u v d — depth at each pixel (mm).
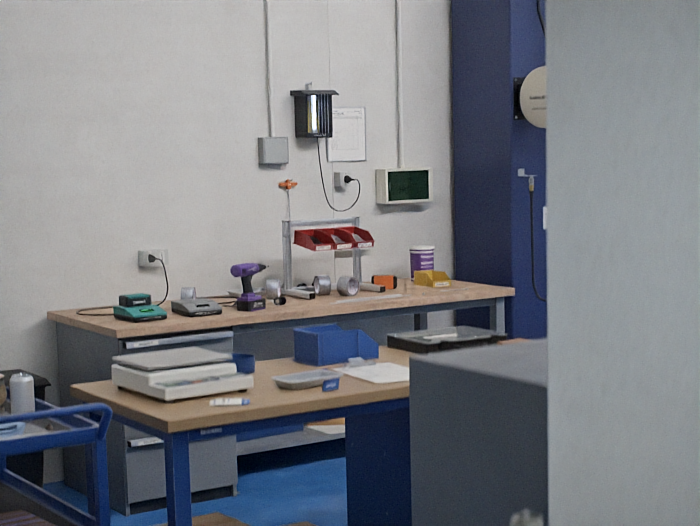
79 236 5927
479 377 2214
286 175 6480
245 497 5663
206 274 6292
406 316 6956
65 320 5657
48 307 5879
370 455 4543
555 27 1223
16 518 3895
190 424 3606
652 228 1149
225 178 6299
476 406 2228
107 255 6009
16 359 5821
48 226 5844
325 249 6093
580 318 1232
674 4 1106
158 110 6078
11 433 3699
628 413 1193
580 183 1215
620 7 1156
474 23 6720
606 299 1202
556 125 1234
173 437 3626
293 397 3850
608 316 1202
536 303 6769
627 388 1191
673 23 1109
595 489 1237
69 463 5851
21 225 5777
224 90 6252
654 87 1133
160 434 3692
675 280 1134
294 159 6496
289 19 6407
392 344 4673
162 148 6107
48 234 5848
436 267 7033
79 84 5861
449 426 2293
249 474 6041
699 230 1107
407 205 6892
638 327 1174
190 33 6129
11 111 5705
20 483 4233
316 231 6205
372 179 6758
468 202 6890
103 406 3577
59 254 5884
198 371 3935
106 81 5928
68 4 5799
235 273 5649
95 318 5569
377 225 6801
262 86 6361
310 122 6511
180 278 6219
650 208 1149
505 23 6531
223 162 6285
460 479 2282
